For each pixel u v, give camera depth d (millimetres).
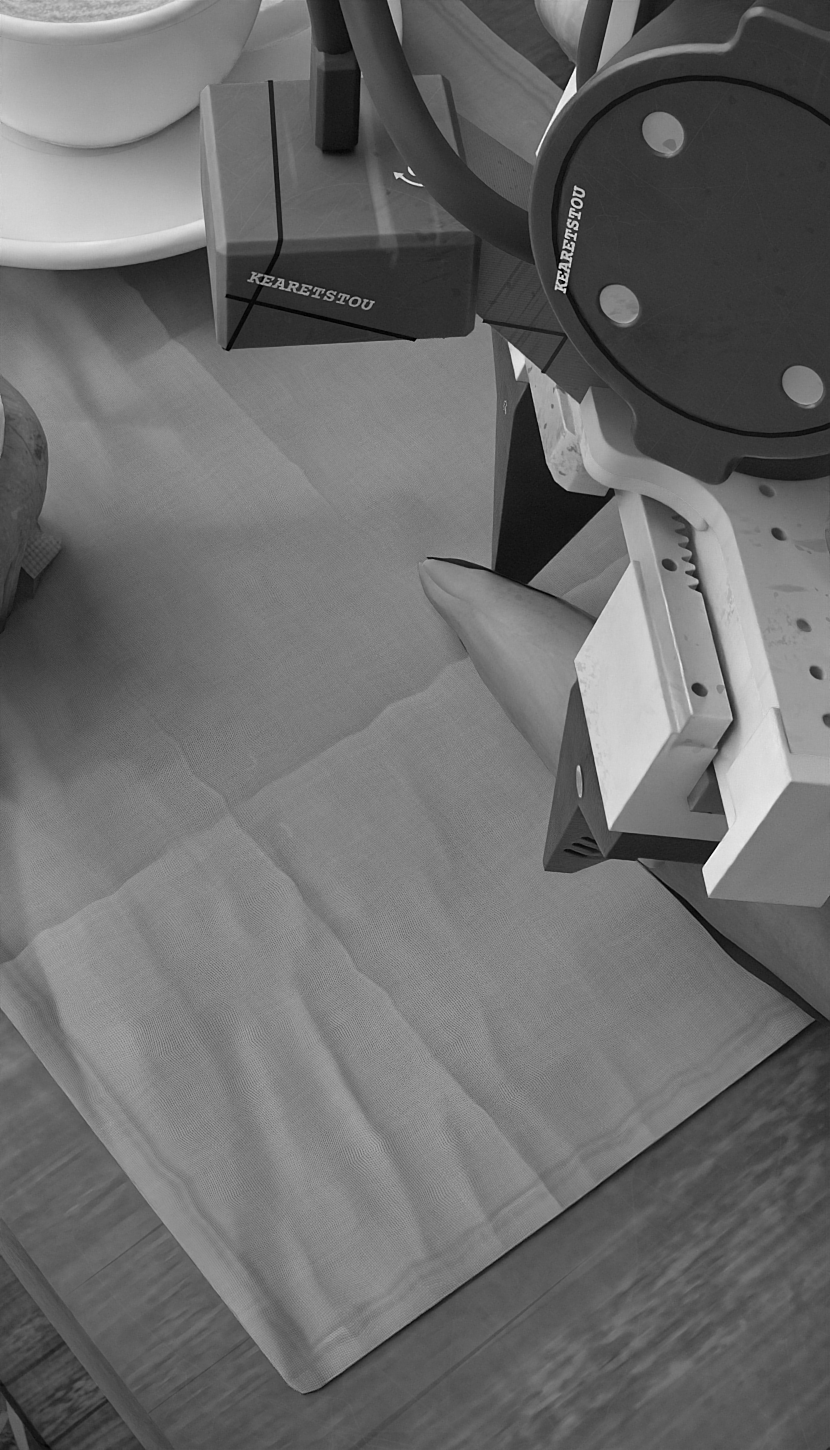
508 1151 501
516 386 520
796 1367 481
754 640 427
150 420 590
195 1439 470
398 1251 490
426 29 660
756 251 348
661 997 520
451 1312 485
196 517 576
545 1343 482
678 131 343
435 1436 472
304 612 566
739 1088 511
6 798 539
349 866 533
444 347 604
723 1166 502
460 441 590
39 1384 916
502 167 432
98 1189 495
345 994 518
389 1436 472
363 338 421
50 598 563
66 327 605
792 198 340
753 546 438
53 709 550
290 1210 494
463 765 547
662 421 372
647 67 339
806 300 349
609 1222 496
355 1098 506
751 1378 480
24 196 613
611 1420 475
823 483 455
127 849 533
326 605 567
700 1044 515
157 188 616
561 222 360
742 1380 480
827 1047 516
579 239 360
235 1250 489
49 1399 913
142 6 580
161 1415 472
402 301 416
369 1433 472
